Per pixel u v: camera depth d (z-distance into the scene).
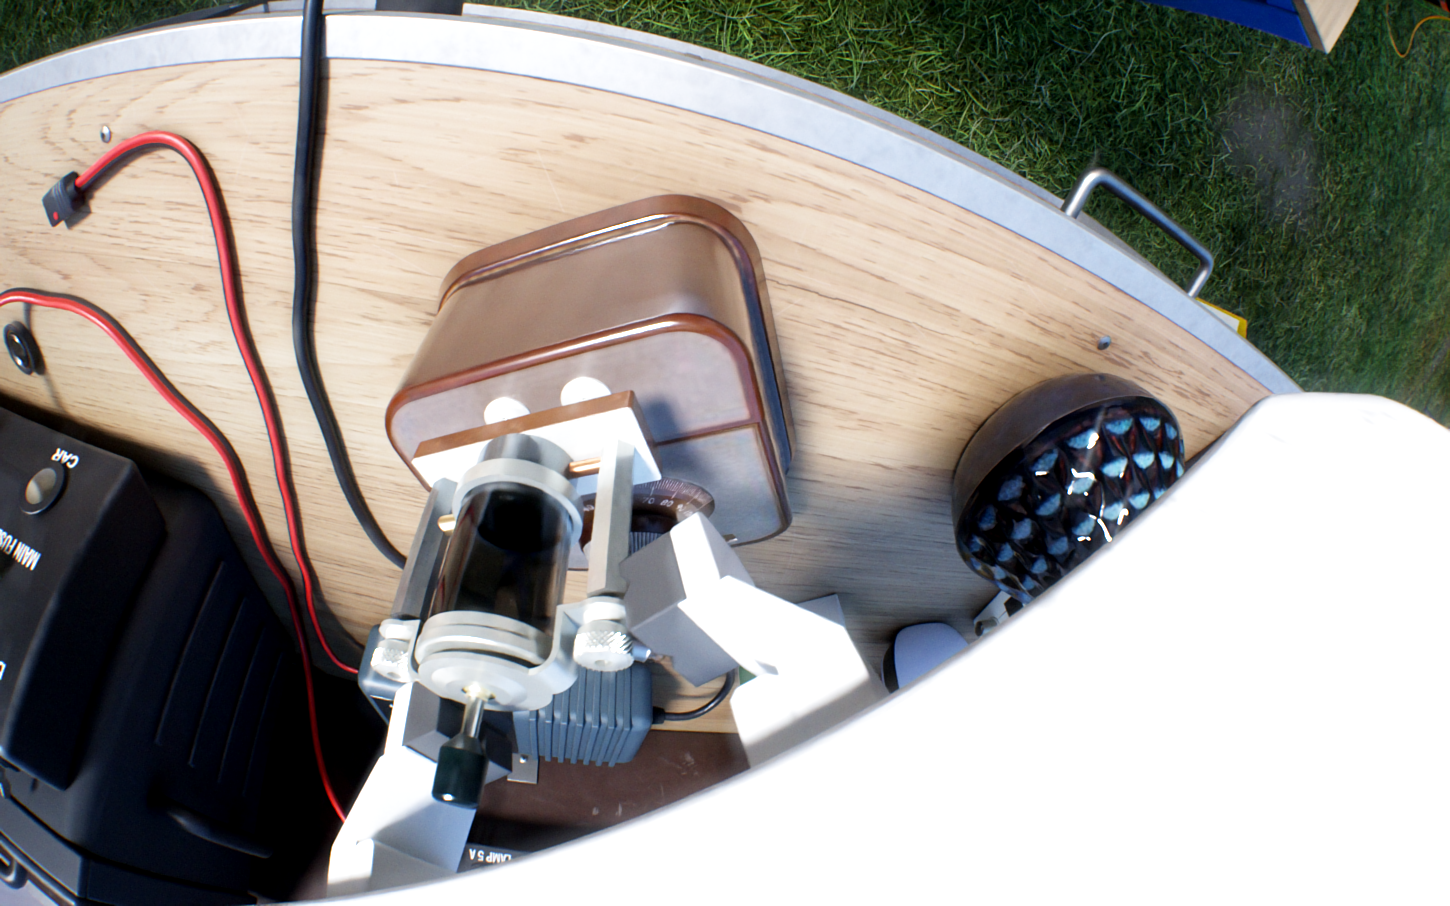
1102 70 0.699
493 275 0.151
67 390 0.156
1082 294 0.180
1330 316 1.037
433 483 0.108
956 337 0.191
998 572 0.198
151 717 0.145
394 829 0.065
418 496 0.227
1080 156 0.816
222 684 0.219
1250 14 0.199
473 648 0.070
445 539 0.100
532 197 0.147
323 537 0.244
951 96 0.755
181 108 0.100
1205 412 0.230
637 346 0.113
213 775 0.191
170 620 0.173
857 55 0.705
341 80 0.112
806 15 0.664
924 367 0.200
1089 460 0.165
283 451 0.202
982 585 0.317
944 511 0.260
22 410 0.155
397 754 0.072
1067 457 0.168
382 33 0.105
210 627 0.212
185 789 0.159
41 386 0.149
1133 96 0.724
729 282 0.132
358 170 0.132
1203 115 0.727
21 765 0.054
